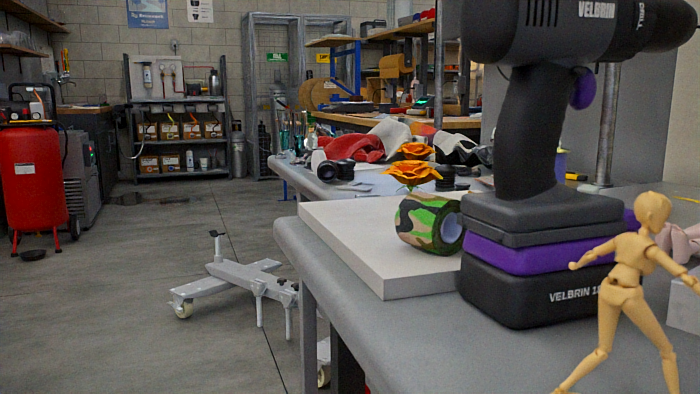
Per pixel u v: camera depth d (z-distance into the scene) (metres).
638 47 0.370
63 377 1.954
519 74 0.362
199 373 1.978
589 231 0.369
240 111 6.595
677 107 0.875
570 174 0.976
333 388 0.721
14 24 4.483
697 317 0.356
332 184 0.937
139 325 2.386
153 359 2.083
